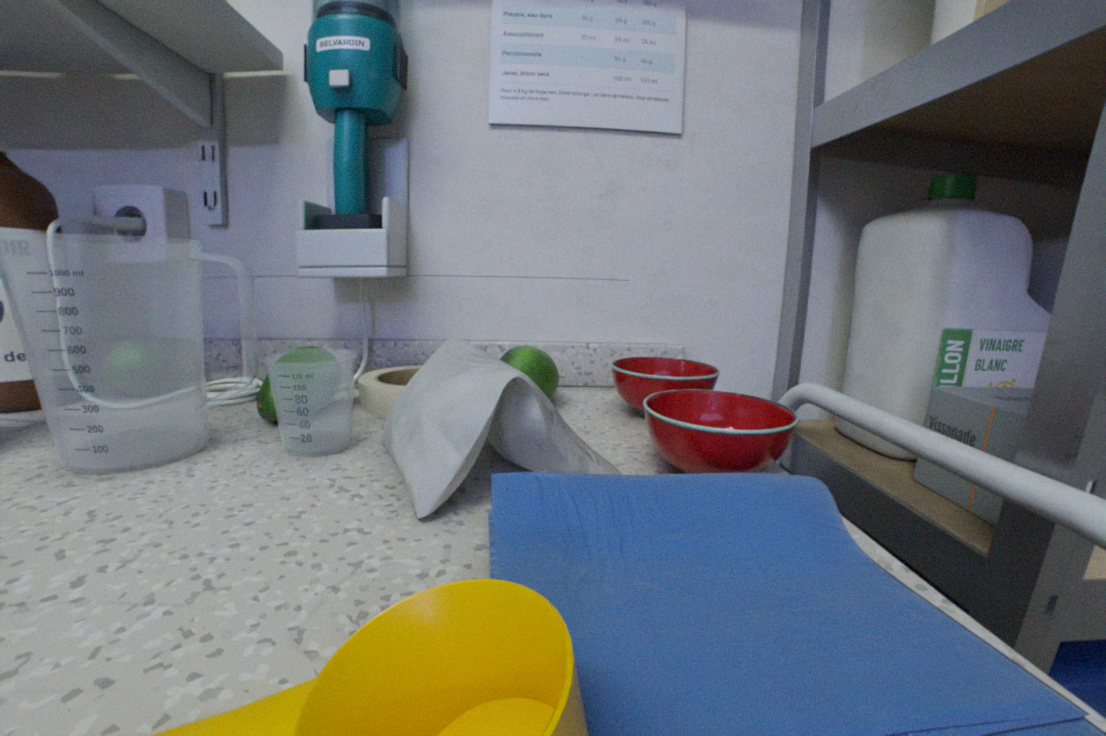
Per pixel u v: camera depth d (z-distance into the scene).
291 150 0.501
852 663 0.147
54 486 0.259
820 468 0.486
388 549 0.225
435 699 0.123
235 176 0.502
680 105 0.510
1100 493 0.244
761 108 0.519
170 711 0.127
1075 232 0.239
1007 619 0.270
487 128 0.510
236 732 0.094
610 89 0.503
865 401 0.490
